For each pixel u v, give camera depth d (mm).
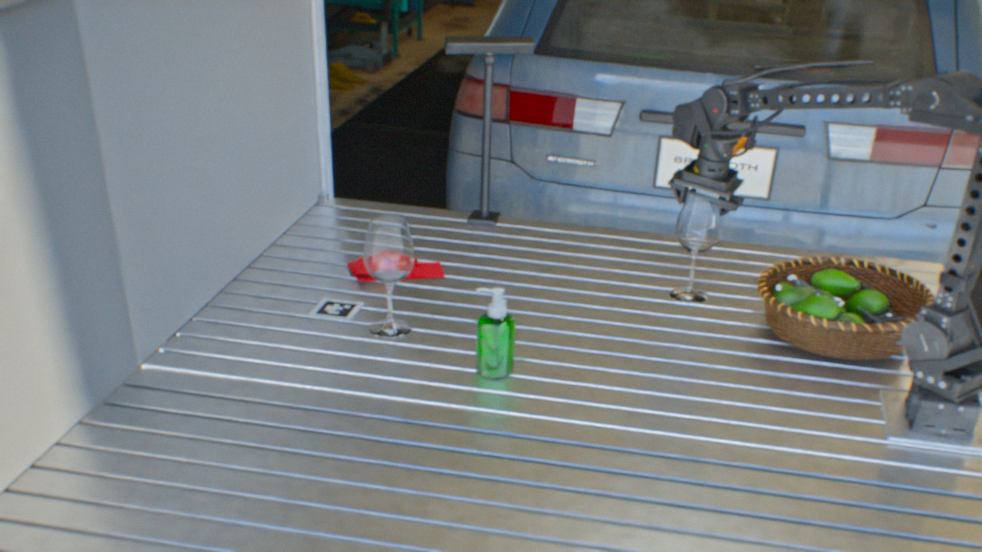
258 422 1603
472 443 1580
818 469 1566
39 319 1445
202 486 1457
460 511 1437
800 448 1612
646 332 1918
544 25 3081
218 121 1863
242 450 1536
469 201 3282
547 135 3131
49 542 1341
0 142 1311
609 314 1973
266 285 2009
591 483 1507
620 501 1474
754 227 3104
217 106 1851
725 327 1951
